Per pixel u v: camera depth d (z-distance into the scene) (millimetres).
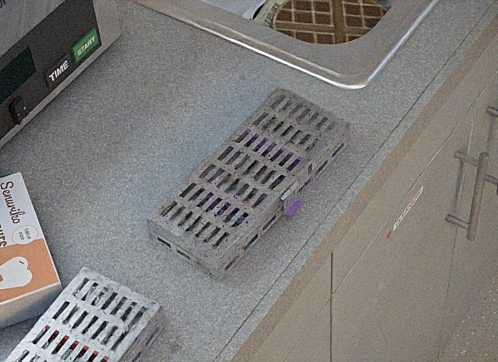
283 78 1126
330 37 1362
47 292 931
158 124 1094
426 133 1231
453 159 1380
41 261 944
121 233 1005
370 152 1052
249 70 1137
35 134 1095
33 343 913
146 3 1212
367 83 1111
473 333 1969
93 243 999
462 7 1181
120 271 977
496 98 1441
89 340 892
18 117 1053
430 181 1329
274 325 967
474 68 1291
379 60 1128
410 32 1155
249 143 1051
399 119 1078
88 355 882
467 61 1149
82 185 1047
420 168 1268
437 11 1179
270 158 1039
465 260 1691
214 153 1019
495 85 1409
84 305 915
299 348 1153
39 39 1044
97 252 992
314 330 1173
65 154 1074
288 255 977
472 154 1453
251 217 966
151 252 989
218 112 1099
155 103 1113
